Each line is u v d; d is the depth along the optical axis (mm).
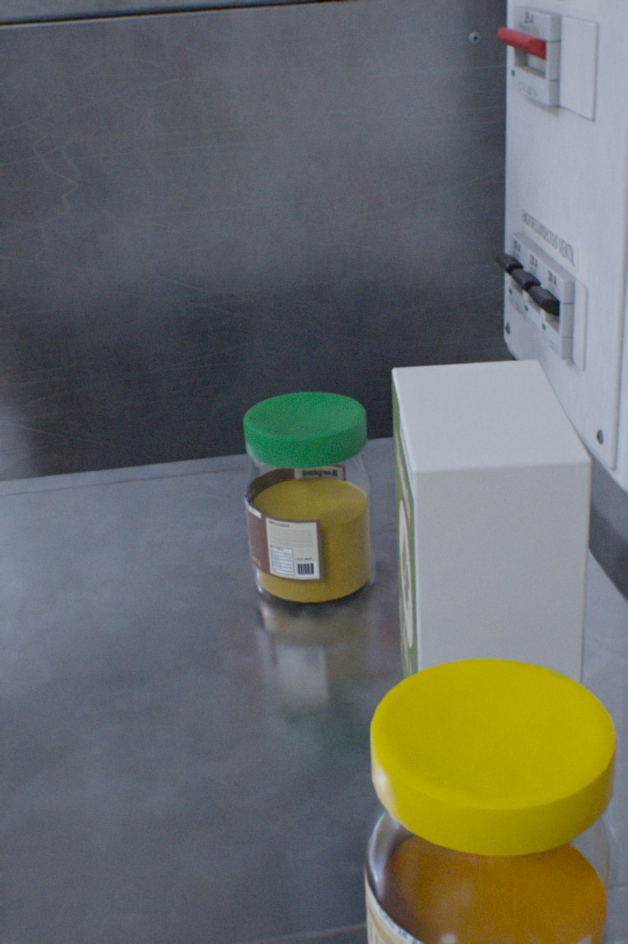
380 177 832
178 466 693
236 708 480
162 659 515
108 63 781
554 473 368
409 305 874
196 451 902
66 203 815
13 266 829
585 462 367
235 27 781
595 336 625
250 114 805
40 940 377
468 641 393
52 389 869
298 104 806
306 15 783
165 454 900
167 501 653
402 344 885
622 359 600
